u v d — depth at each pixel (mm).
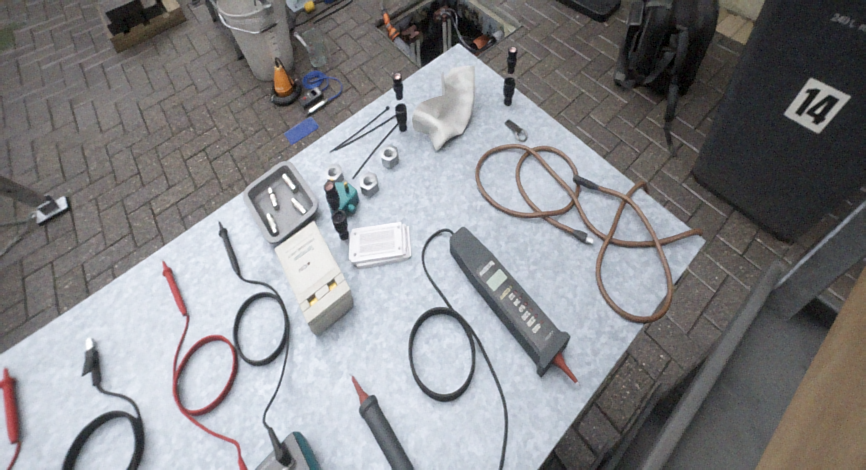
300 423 508
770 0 1212
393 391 522
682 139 1825
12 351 586
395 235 634
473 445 483
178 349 566
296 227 644
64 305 1575
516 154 725
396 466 457
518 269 603
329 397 523
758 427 420
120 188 1886
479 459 474
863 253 388
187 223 1751
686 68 1885
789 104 1288
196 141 2024
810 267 428
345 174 725
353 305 589
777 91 1297
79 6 2823
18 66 2469
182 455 497
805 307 478
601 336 542
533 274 597
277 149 1957
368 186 684
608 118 1925
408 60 2264
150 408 529
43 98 2287
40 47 2565
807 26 1168
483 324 562
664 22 1824
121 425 521
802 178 1357
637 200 655
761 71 1307
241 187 1841
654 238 600
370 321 575
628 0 2450
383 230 640
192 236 674
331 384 531
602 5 2358
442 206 674
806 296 444
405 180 709
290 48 2244
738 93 1392
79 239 1742
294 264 581
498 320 563
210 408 518
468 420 498
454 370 531
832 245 404
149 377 551
